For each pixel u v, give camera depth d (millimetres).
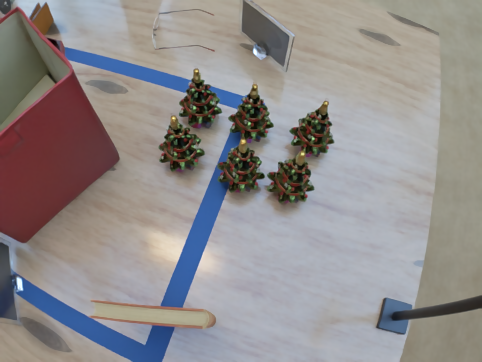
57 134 514
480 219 1500
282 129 758
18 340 553
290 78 815
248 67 824
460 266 1406
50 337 565
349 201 696
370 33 893
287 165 611
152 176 705
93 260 632
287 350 580
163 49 841
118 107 769
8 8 626
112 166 711
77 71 811
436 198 1539
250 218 677
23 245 634
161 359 565
